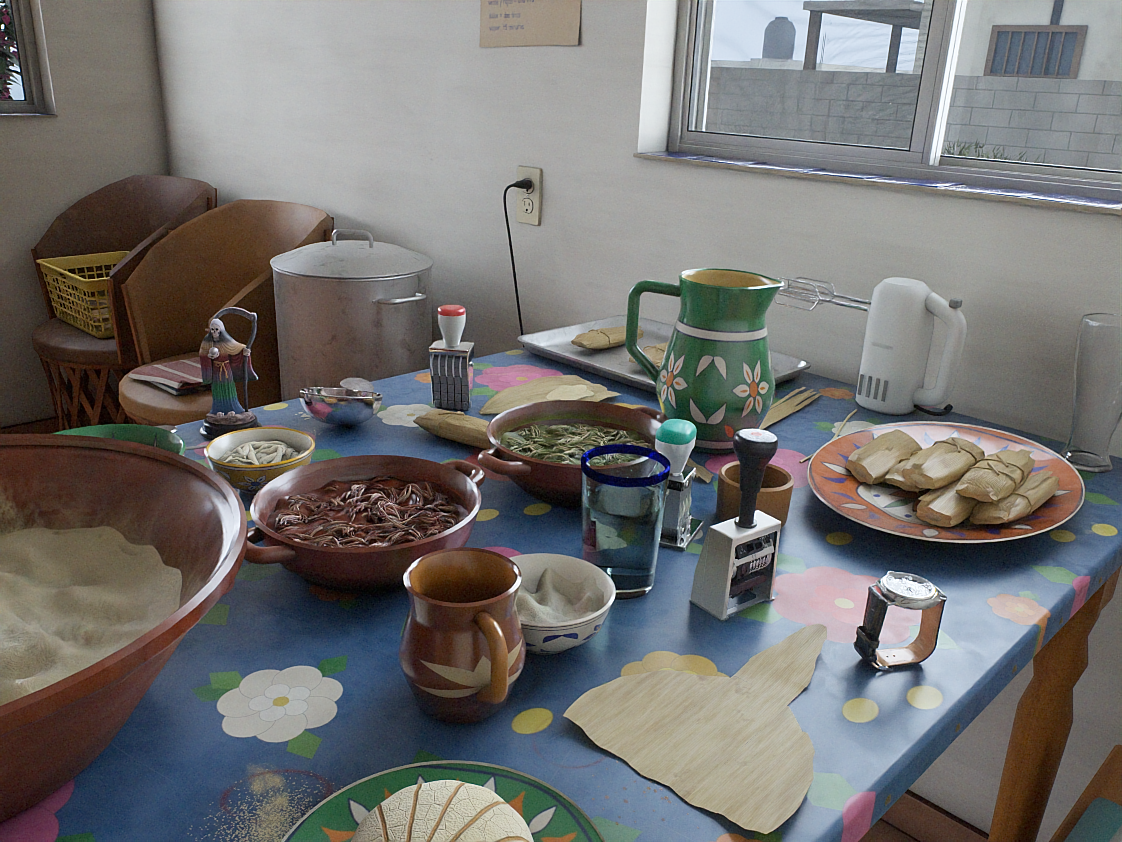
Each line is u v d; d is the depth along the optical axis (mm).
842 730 659
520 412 1074
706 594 796
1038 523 937
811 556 899
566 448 1010
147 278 2402
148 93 2946
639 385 1347
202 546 661
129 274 2460
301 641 732
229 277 2510
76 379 2581
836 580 858
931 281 1354
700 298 1070
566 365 1454
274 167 2583
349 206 2366
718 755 627
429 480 912
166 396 2171
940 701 695
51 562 711
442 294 2176
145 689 583
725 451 1127
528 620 732
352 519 837
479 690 622
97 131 2873
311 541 801
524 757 619
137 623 639
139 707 650
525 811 555
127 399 2196
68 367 2583
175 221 2500
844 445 1113
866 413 1300
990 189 1302
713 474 1076
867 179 1385
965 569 888
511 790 567
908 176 1430
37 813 556
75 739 525
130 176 2870
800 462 1117
